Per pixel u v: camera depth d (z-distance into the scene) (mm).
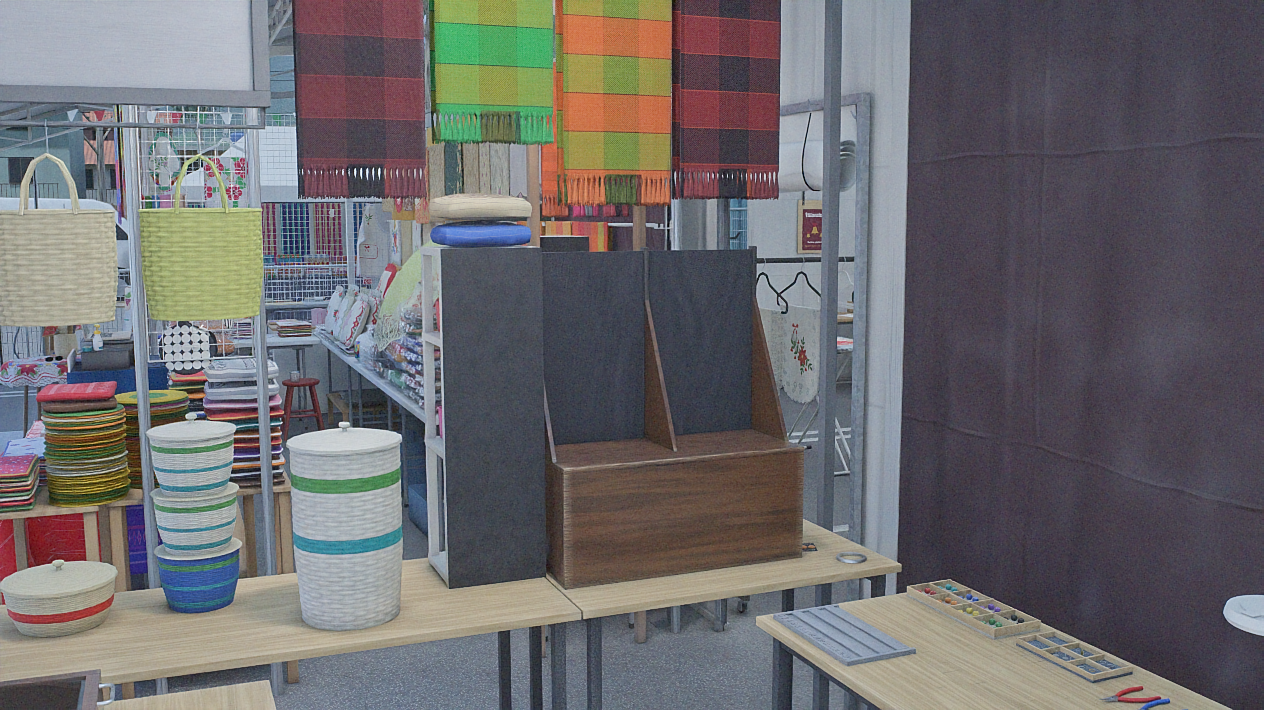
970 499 3212
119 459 3940
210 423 2778
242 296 2871
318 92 2895
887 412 3566
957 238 3208
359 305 8152
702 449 3122
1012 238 3002
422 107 3001
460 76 3029
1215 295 2415
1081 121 2748
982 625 2598
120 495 3940
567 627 4819
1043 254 2898
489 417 2922
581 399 3200
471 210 2861
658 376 3170
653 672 4338
